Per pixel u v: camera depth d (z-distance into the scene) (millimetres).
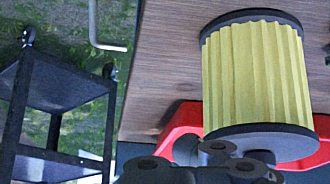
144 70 445
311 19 341
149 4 327
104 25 1879
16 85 1738
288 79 308
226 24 333
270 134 280
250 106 297
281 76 303
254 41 318
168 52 404
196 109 517
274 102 295
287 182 756
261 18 323
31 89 2183
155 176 66
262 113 292
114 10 1757
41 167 1913
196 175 125
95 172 1997
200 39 362
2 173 1564
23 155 1654
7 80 2075
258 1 319
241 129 286
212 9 331
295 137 284
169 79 467
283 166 723
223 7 328
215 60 330
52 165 1862
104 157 1956
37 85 2128
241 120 292
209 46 347
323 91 489
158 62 426
